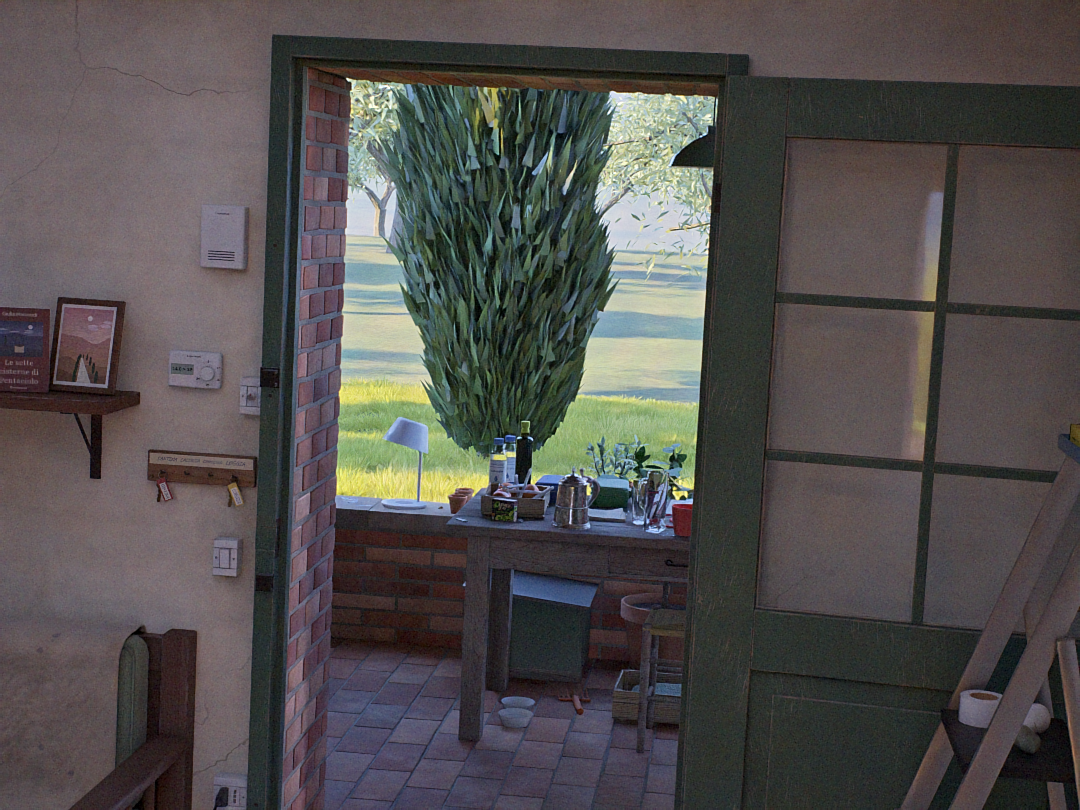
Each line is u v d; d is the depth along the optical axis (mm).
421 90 11389
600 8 3807
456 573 7247
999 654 3558
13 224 4014
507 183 11095
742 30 3777
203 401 4007
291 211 3892
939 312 3609
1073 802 3642
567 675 6834
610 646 7206
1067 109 3508
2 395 3827
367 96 28607
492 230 11193
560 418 11823
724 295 3694
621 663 7157
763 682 3772
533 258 11149
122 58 3943
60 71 3963
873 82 3584
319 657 4382
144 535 4058
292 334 3926
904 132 3581
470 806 5390
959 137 3558
